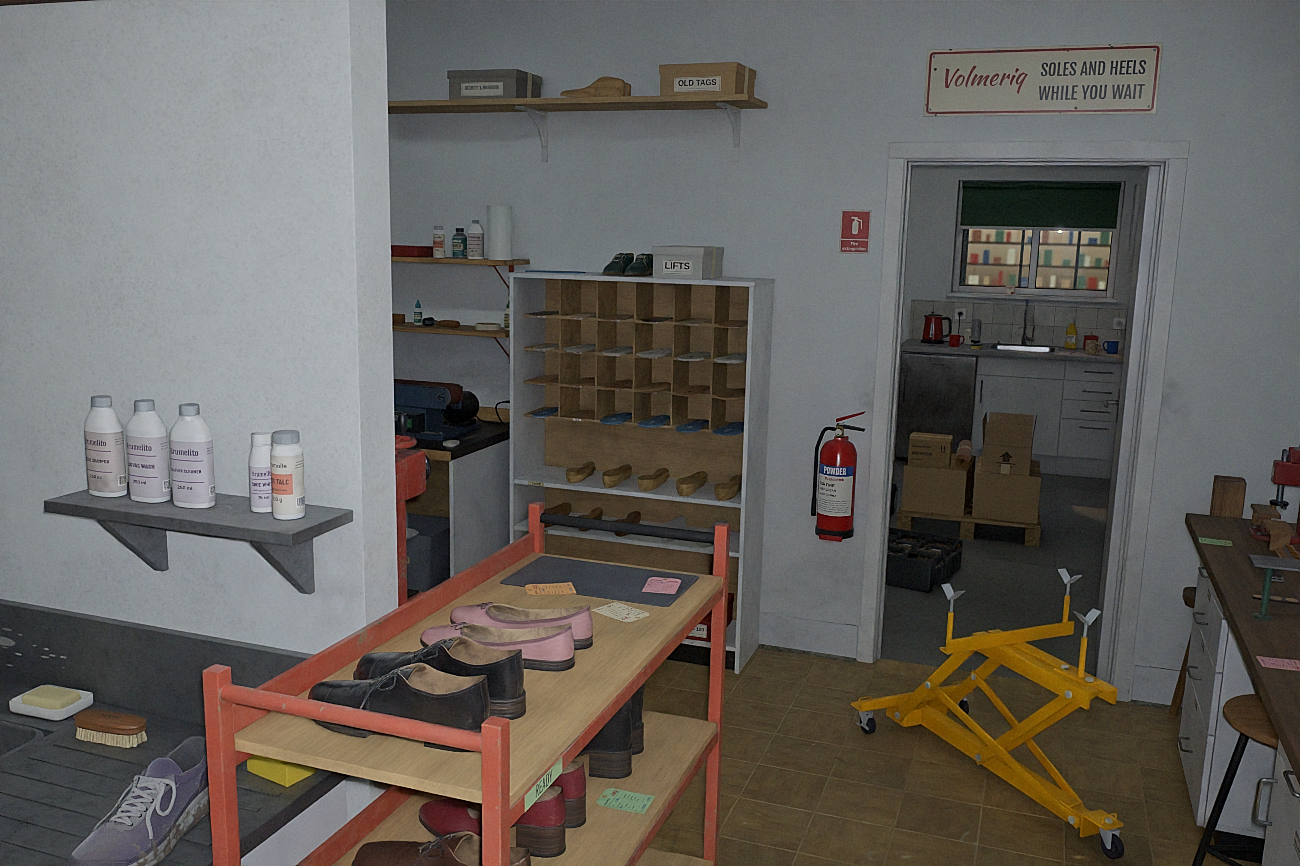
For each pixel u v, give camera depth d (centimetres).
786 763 373.3
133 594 199.8
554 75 466.2
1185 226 395.0
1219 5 380.1
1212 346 398.5
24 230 194.2
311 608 186.6
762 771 367.4
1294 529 343.9
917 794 354.7
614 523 221.2
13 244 195.6
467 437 461.3
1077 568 597.4
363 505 179.9
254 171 175.8
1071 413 812.8
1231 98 383.5
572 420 463.7
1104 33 393.5
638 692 203.9
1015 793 356.6
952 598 343.7
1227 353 397.2
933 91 415.8
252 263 178.9
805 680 442.0
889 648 477.7
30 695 199.8
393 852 163.4
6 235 195.8
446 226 495.5
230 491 188.3
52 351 196.7
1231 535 335.5
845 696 427.7
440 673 147.4
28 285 196.0
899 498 744.3
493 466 470.5
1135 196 801.5
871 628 458.1
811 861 315.9
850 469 436.7
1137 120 394.5
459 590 198.9
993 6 404.3
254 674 190.4
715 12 438.9
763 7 432.3
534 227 481.0
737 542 453.1
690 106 437.0
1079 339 855.2
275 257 177.2
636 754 206.1
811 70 430.1
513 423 462.9
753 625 464.2
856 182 431.4
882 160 426.7
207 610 194.5
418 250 479.8
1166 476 411.0
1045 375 814.5
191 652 194.5
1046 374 814.1
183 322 185.7
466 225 492.0
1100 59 394.9
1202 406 402.9
